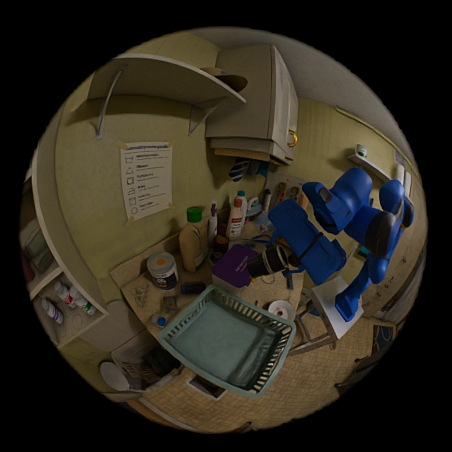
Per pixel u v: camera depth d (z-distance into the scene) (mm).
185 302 411
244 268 425
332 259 177
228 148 508
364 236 152
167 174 441
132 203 366
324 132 632
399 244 342
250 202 1007
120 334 363
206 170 615
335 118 479
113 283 370
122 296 419
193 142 467
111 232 328
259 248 726
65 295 121
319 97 407
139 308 345
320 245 202
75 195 176
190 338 295
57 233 99
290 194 1062
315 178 887
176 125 359
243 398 347
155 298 399
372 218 129
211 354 257
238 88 235
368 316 676
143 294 376
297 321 1058
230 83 212
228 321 363
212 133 468
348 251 883
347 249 887
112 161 245
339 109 387
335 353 524
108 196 281
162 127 322
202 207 711
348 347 491
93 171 204
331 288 580
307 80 268
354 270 866
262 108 308
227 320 366
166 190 469
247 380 176
